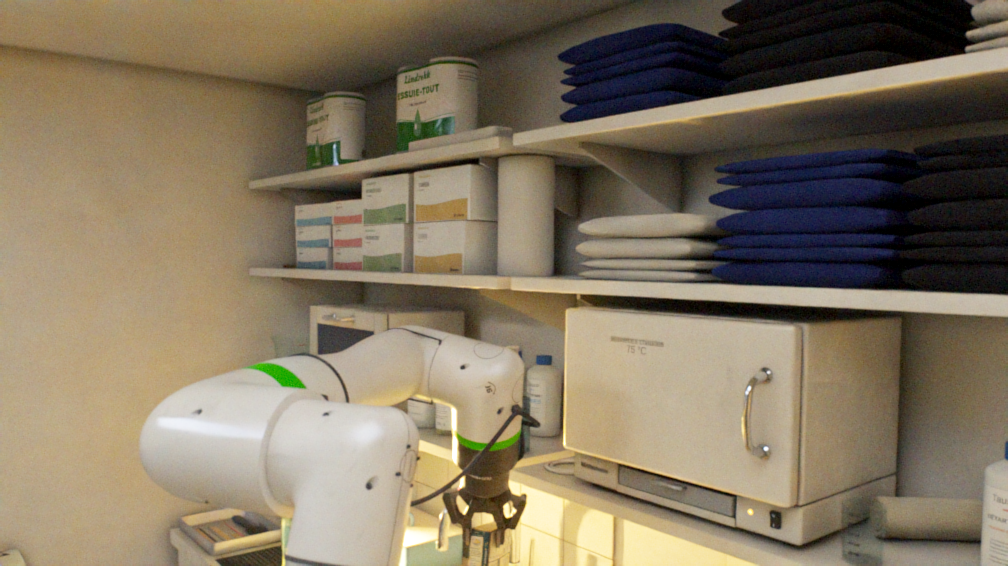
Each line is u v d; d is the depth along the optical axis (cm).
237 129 236.7
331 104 215.2
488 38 189.4
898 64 94.1
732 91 109.8
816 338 103.1
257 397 76.5
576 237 175.8
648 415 118.4
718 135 127.4
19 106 200.8
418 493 224.9
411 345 114.1
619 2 161.7
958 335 115.0
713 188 147.7
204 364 233.1
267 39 191.8
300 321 251.7
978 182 84.7
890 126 116.5
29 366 204.5
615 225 125.4
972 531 105.5
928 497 118.6
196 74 228.5
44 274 205.9
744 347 105.5
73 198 209.5
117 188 216.3
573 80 132.6
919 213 89.8
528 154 153.3
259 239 242.3
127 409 220.1
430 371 114.9
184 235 228.1
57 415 209.0
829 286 99.6
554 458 157.0
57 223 207.4
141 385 222.2
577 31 174.5
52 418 208.3
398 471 72.0
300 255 229.2
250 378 84.8
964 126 113.9
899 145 121.2
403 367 110.2
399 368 109.5
